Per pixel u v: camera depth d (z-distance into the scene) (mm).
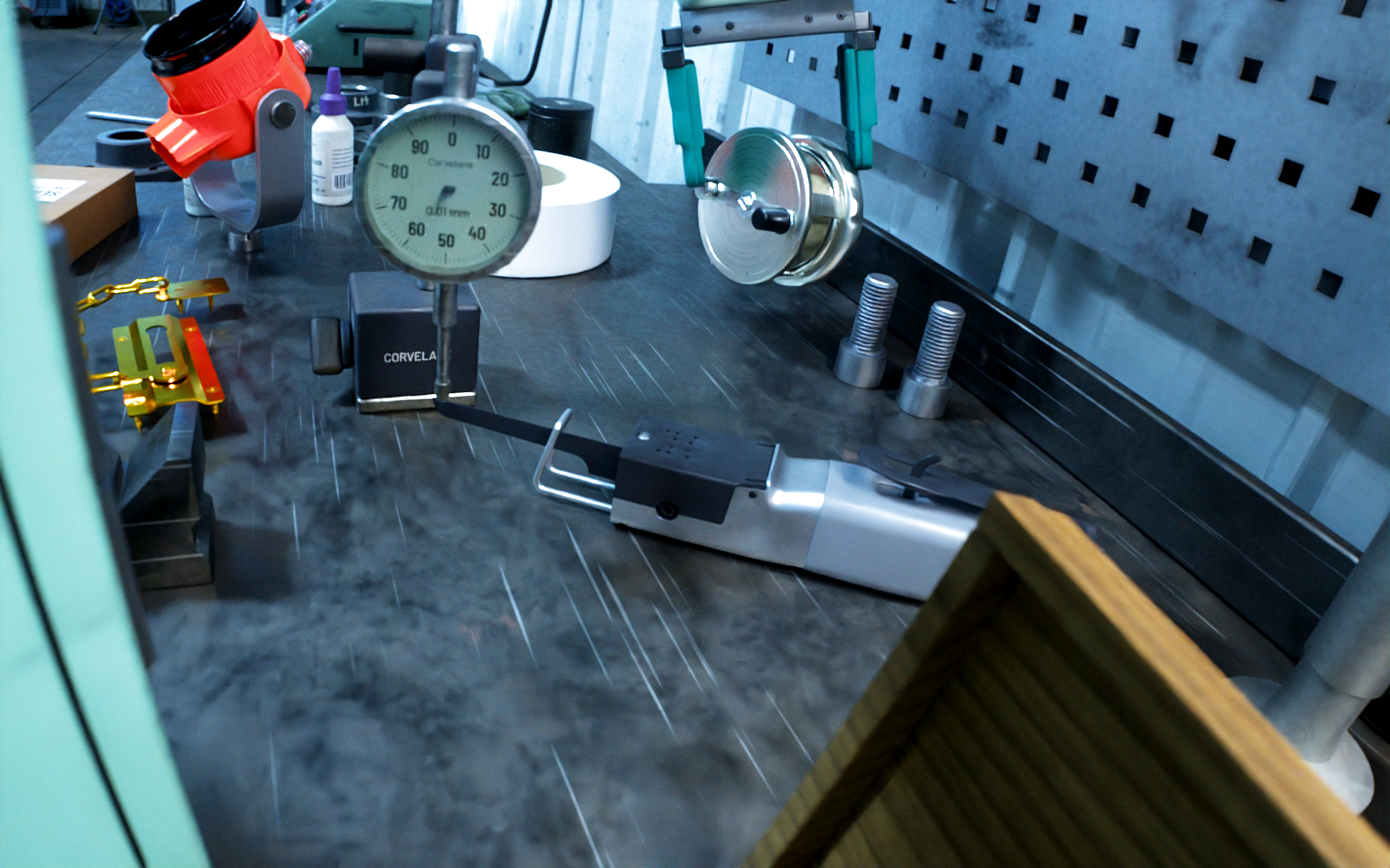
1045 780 143
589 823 241
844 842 186
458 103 242
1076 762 139
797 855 190
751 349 548
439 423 415
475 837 229
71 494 85
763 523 348
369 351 395
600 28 1235
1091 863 131
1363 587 252
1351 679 257
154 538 275
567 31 1418
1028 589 157
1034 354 494
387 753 248
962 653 166
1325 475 386
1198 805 117
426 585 317
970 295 539
